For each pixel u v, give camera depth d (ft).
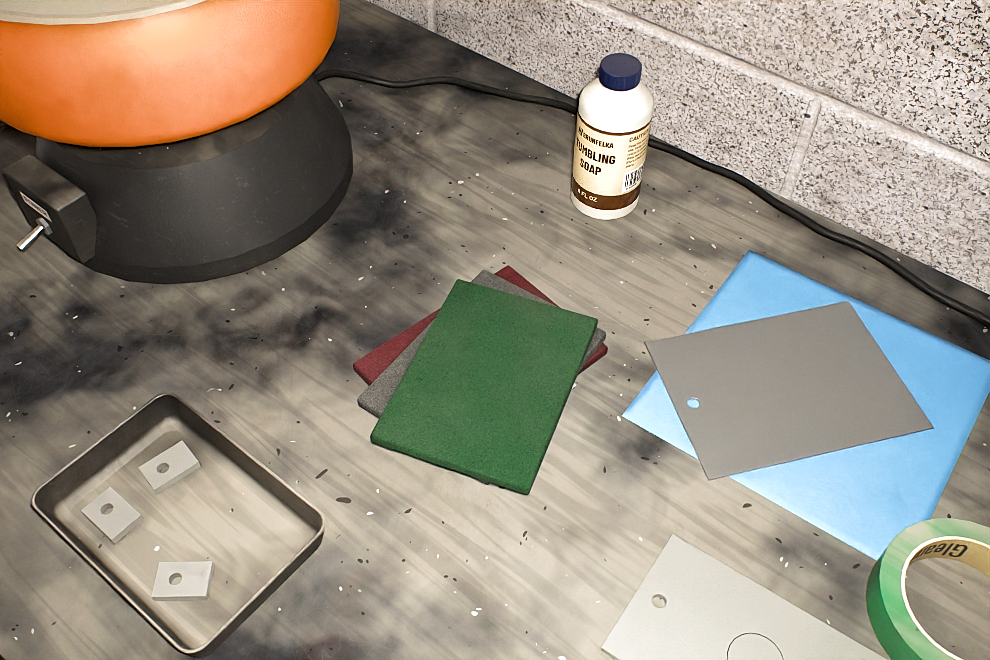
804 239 2.457
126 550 1.867
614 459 2.016
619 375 2.164
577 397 2.122
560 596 1.813
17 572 1.843
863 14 2.137
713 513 1.931
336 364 2.183
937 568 1.853
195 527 1.901
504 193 2.572
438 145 2.706
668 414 2.091
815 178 2.501
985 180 2.192
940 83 2.119
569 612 1.792
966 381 2.153
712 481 1.981
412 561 1.860
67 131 1.914
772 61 2.367
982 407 2.107
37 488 1.874
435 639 1.757
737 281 2.356
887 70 2.182
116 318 2.274
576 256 2.414
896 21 2.098
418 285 2.347
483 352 2.094
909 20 2.077
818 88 2.329
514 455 1.919
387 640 1.756
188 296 2.321
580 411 2.097
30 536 1.894
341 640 1.756
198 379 2.154
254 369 2.173
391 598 1.810
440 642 1.754
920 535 1.808
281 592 1.817
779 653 1.726
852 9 2.147
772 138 2.516
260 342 2.226
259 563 1.850
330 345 2.220
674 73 2.595
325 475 1.988
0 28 1.764
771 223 2.496
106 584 1.827
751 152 2.591
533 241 2.450
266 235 2.294
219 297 2.319
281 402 2.112
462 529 1.906
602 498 1.954
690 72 2.558
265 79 1.973
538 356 2.087
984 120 2.106
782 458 2.009
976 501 1.951
